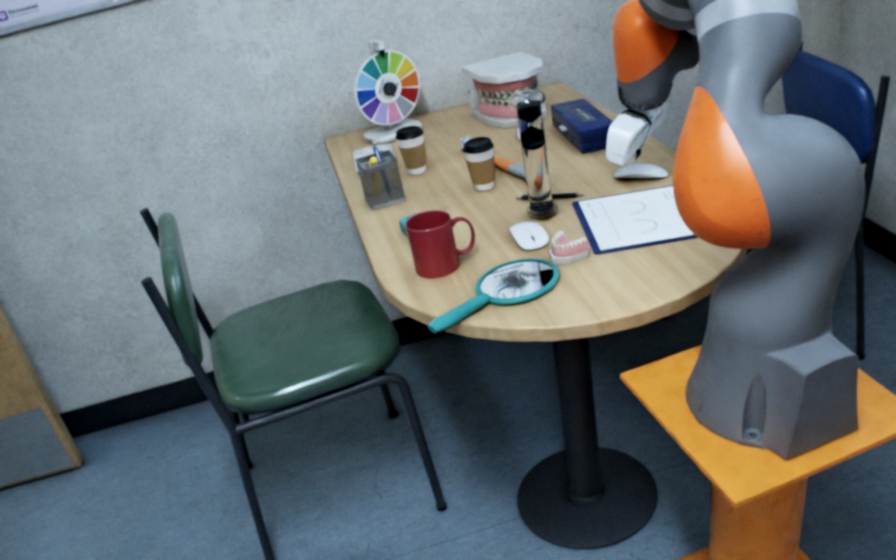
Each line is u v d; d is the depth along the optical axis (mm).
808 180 905
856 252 1969
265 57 2060
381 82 2023
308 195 2273
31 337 2243
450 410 2260
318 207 2299
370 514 1951
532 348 2457
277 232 2301
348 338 1755
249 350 1777
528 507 1875
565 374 1657
